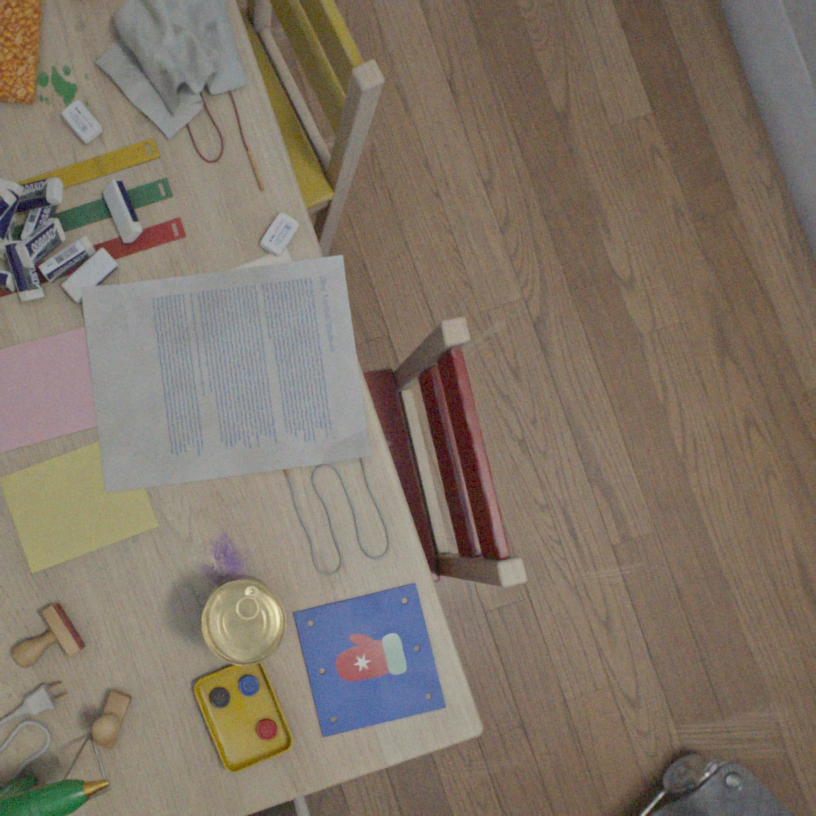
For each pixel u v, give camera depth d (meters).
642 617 1.325
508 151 1.365
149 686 0.784
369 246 1.357
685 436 1.340
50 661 0.786
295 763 0.781
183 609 0.788
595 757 1.313
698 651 1.322
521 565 0.795
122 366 0.799
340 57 0.854
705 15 1.377
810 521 1.333
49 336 0.801
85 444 0.797
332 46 0.861
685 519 1.333
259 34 1.083
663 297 1.352
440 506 1.334
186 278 0.804
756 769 1.312
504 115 1.368
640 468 1.337
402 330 1.349
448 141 1.366
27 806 0.671
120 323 0.802
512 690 1.319
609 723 1.316
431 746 0.782
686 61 1.373
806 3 1.225
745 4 1.326
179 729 0.782
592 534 1.332
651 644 1.322
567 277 1.354
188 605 0.788
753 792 1.190
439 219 1.359
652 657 1.321
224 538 0.792
